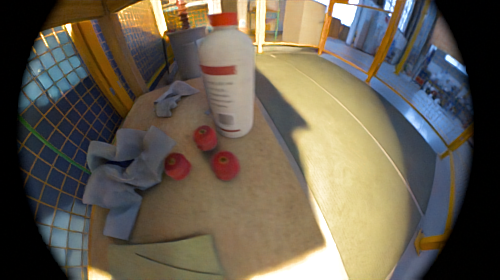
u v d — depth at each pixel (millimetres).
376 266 139
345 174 401
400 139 488
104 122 361
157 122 302
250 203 176
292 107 680
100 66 261
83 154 226
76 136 205
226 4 287
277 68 1089
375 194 318
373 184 348
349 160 440
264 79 916
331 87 877
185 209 166
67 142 163
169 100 309
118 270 64
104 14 141
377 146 472
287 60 1290
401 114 683
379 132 540
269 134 267
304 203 170
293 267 106
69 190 133
